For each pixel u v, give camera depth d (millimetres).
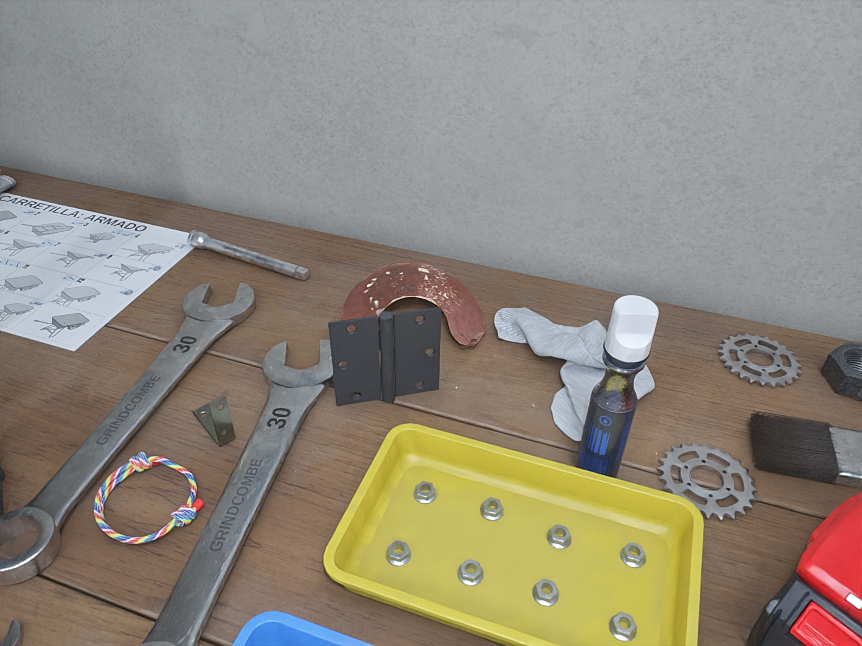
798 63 555
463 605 442
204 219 820
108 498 507
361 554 469
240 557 471
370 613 441
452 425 568
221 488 516
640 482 525
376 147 732
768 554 478
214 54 732
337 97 713
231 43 718
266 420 555
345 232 814
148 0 721
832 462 522
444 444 521
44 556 457
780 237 643
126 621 435
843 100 559
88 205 843
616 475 518
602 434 485
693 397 597
